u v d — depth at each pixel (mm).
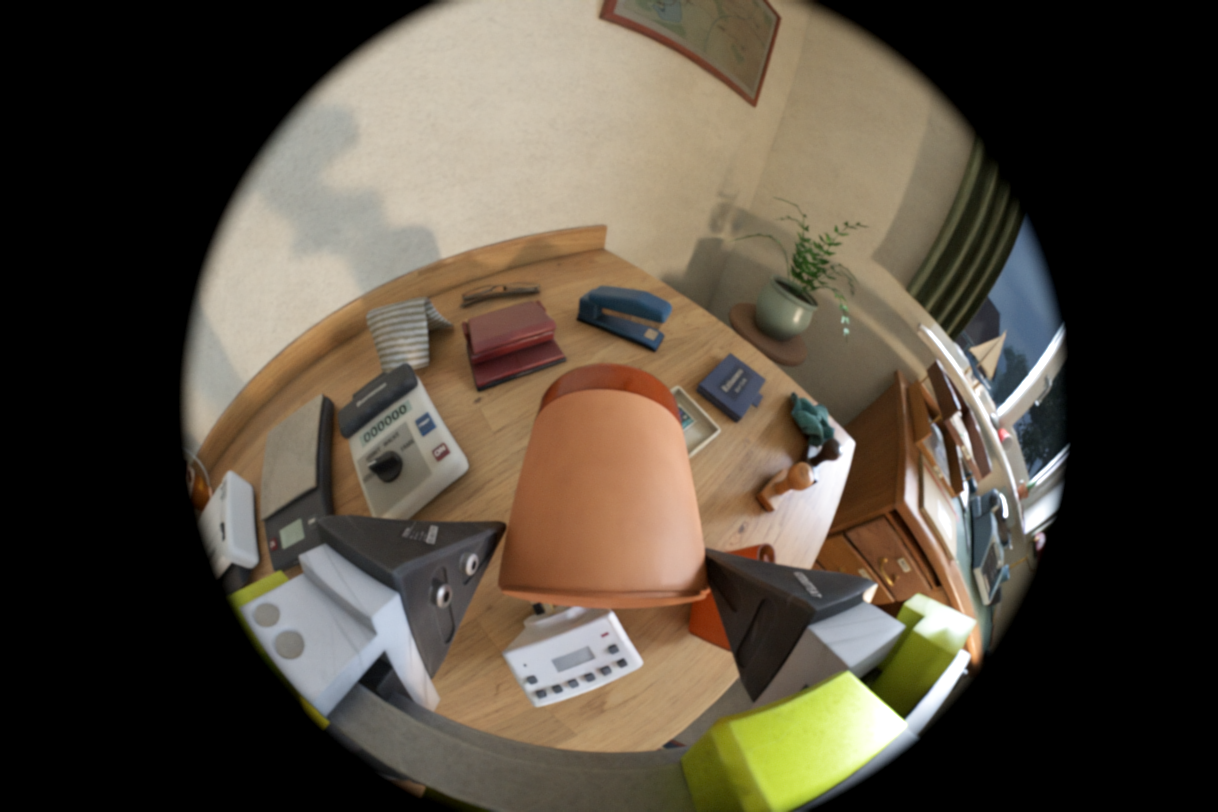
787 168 599
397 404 198
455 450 190
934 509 257
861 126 261
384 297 289
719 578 68
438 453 180
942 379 359
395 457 158
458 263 357
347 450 182
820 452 247
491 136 229
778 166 618
